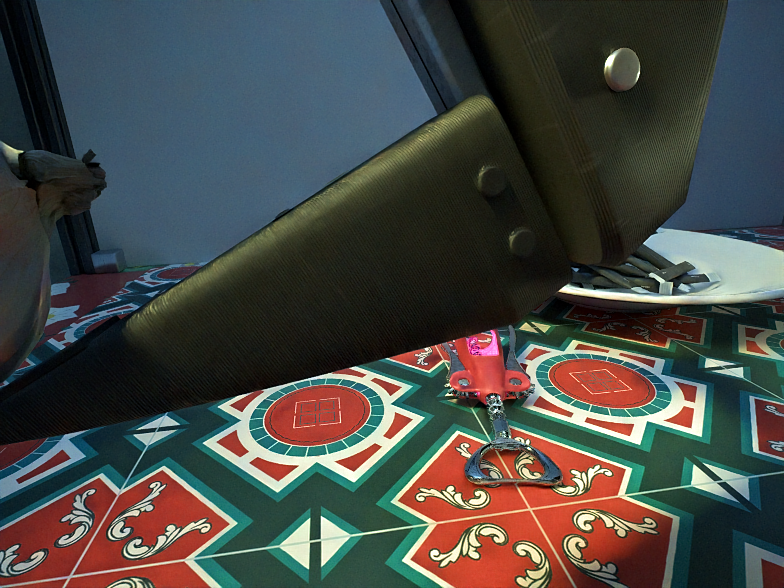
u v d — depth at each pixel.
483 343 0.328
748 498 0.180
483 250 0.064
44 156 0.066
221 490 0.193
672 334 0.332
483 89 0.069
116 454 0.219
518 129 0.070
